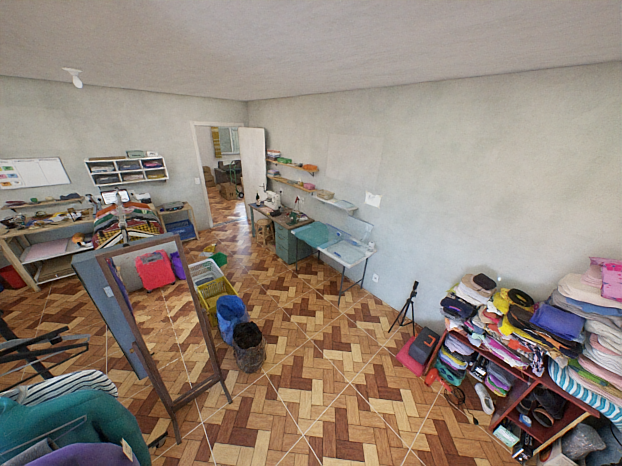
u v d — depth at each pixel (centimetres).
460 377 202.6
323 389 193.3
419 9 73.0
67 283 303.3
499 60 122.4
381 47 108.8
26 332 233.9
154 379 142.4
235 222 505.2
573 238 147.0
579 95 129.8
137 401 180.5
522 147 153.5
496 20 78.5
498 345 148.6
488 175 172.0
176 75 200.1
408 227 236.1
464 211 191.4
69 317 252.7
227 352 220.9
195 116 377.7
